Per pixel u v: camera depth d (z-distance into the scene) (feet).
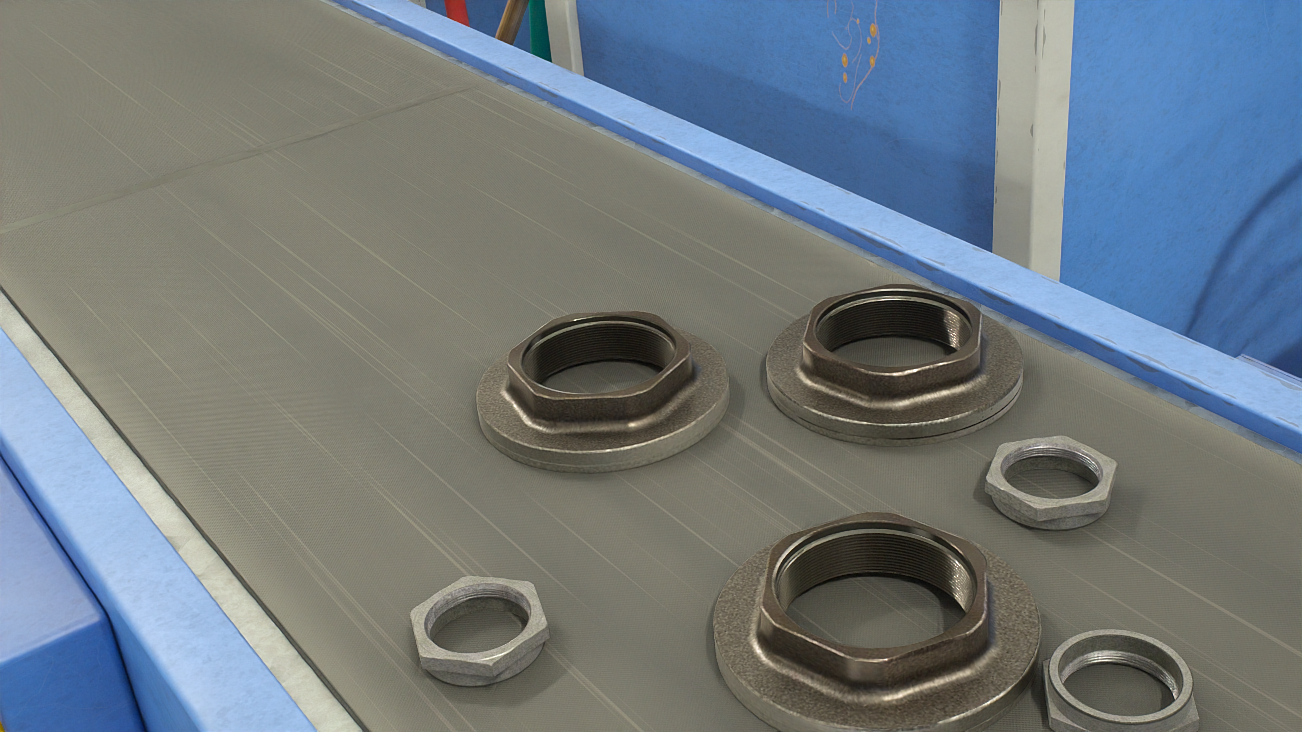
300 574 2.226
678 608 2.091
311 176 3.494
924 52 4.121
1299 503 2.174
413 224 3.226
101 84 4.167
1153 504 2.200
